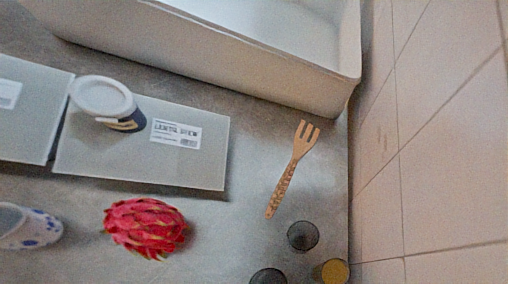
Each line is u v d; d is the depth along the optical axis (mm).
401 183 365
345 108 641
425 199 301
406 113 362
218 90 490
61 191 353
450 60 269
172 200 417
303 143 553
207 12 506
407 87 364
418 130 327
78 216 357
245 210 472
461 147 244
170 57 419
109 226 316
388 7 455
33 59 365
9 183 330
